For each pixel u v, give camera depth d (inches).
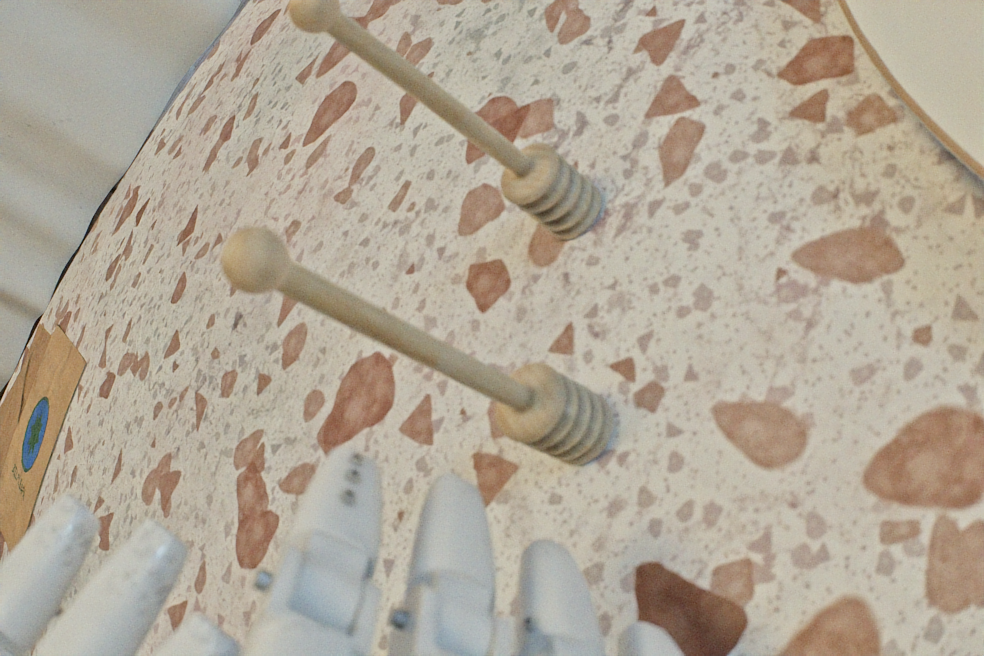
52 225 25.13
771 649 5.80
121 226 22.62
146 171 23.07
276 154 16.05
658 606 6.66
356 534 4.19
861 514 5.76
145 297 18.36
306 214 13.94
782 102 7.85
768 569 6.12
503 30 12.04
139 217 21.52
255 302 13.96
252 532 11.27
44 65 21.65
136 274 19.59
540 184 8.37
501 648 3.99
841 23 7.66
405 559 8.95
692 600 6.47
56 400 20.92
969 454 5.31
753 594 6.12
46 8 20.85
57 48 21.67
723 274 7.58
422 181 11.78
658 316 7.92
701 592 6.44
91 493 16.43
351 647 3.46
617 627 6.84
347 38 6.75
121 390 17.22
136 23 22.85
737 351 7.15
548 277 9.19
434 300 10.45
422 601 4.00
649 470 7.29
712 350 7.34
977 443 5.29
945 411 5.58
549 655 4.17
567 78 10.44
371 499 4.59
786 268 7.12
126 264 20.62
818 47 7.77
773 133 7.79
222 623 10.95
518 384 7.09
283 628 3.34
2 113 21.72
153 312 17.54
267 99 17.88
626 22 10.09
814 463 6.22
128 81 23.81
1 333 26.40
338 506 4.32
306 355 12.07
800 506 6.16
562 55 10.73
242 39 21.78
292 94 16.89
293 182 14.88
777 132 7.76
